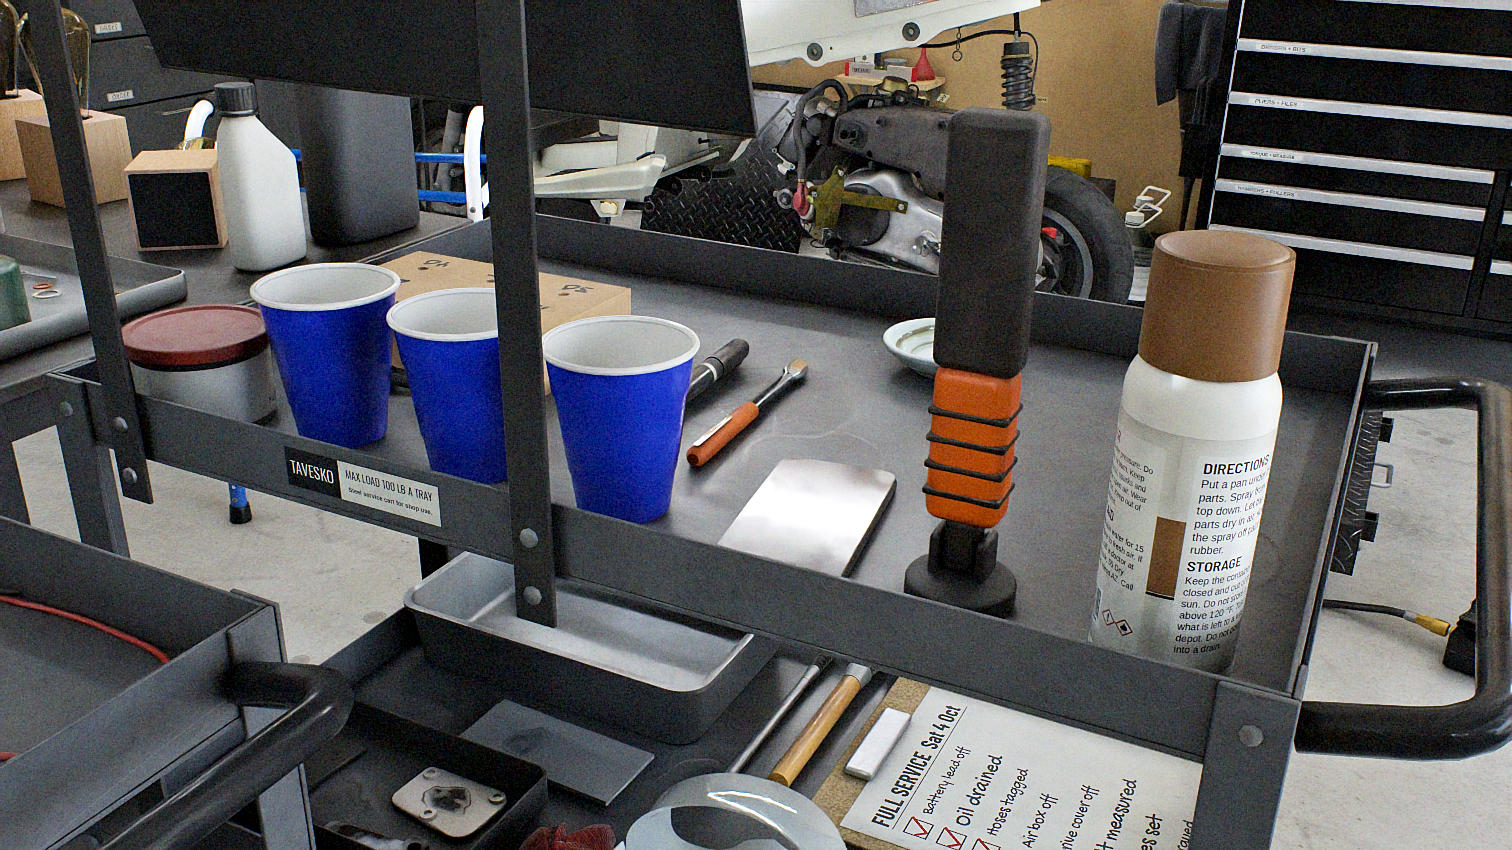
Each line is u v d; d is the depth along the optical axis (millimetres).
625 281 1149
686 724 1055
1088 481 799
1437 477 2773
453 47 728
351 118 1162
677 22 653
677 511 754
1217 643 590
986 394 606
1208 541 566
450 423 754
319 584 2299
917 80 3933
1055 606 666
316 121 1159
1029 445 846
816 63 2590
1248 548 578
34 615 734
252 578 2313
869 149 2614
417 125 3284
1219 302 529
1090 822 988
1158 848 963
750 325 1049
